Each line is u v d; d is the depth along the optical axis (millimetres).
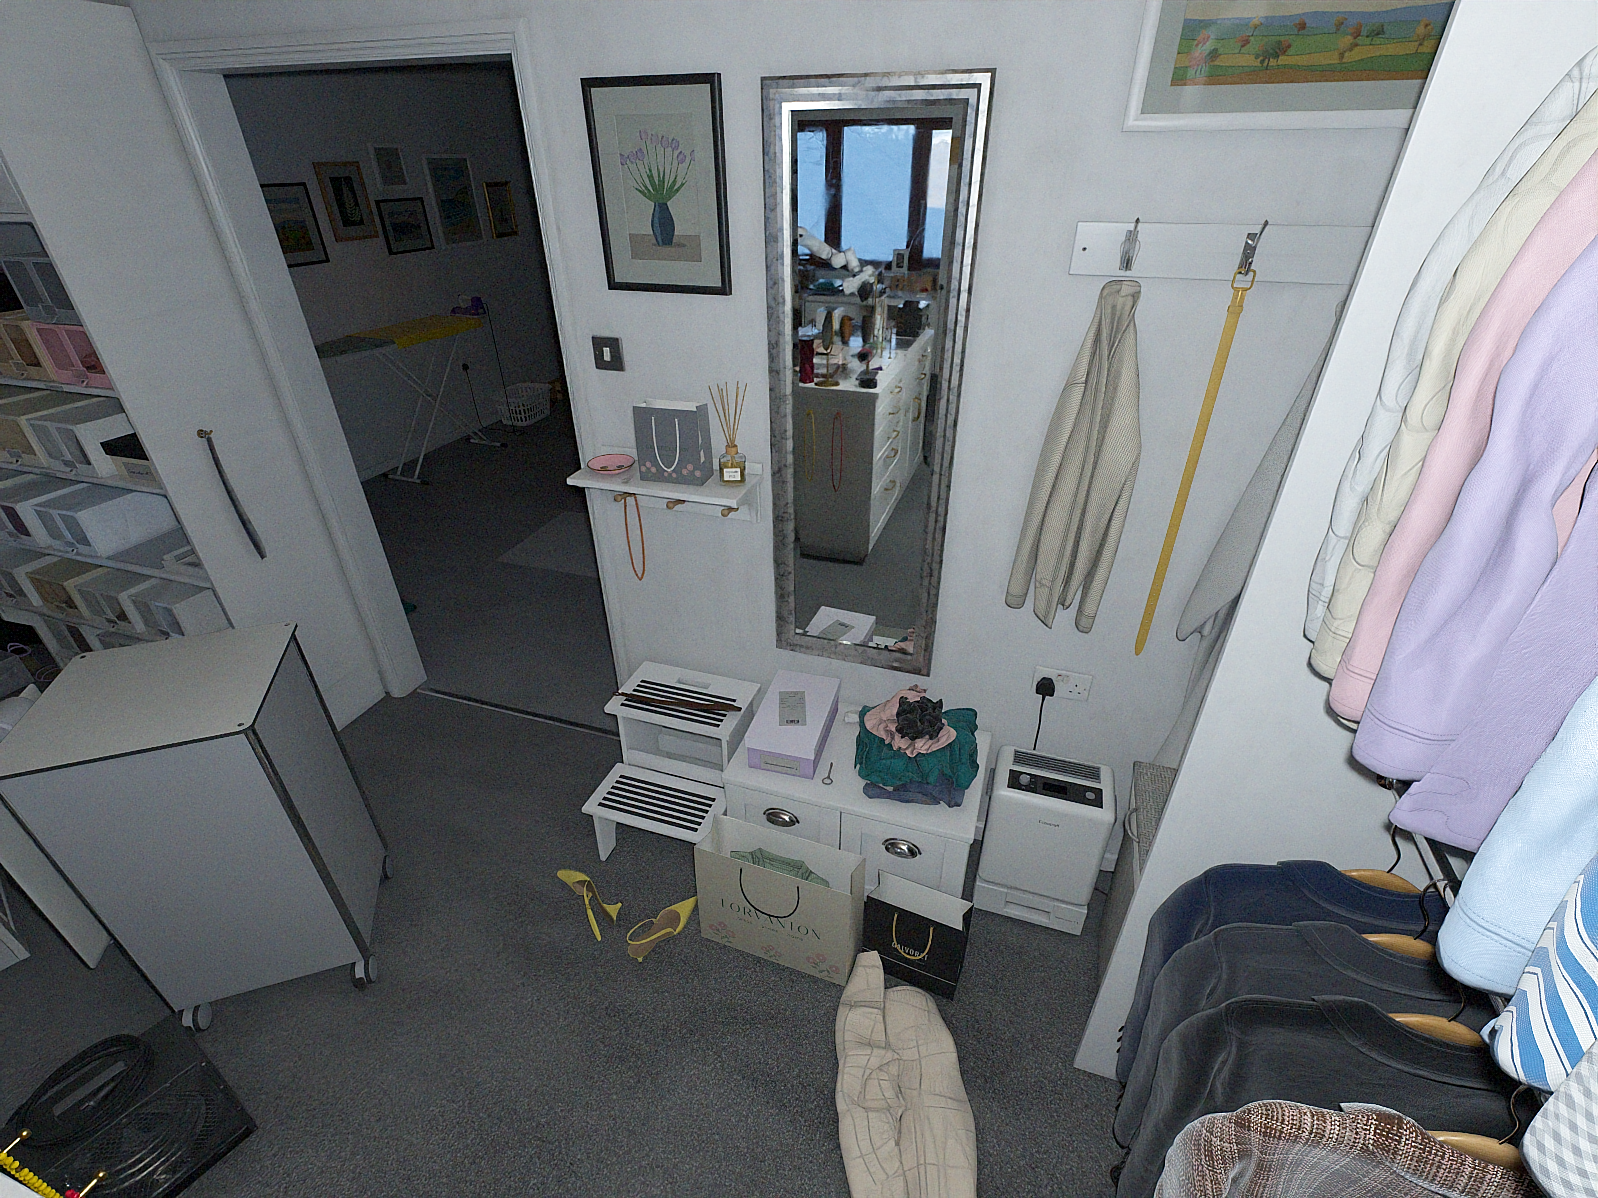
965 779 1851
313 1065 1762
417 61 1745
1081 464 1550
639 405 1820
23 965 1984
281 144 4106
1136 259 1423
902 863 1935
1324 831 1216
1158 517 1671
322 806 1797
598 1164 1586
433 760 2651
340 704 2775
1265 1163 911
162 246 1993
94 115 1813
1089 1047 1694
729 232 1658
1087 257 1447
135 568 2370
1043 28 1309
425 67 4871
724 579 2155
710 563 2142
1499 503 597
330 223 4448
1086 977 1941
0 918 1949
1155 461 1613
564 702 2930
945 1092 1649
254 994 1912
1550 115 650
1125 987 1556
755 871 1833
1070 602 1755
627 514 2149
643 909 2122
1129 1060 1459
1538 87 725
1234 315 1393
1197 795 1260
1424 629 668
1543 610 620
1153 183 1370
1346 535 878
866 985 1888
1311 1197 956
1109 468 1536
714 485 1868
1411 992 1026
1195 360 1492
